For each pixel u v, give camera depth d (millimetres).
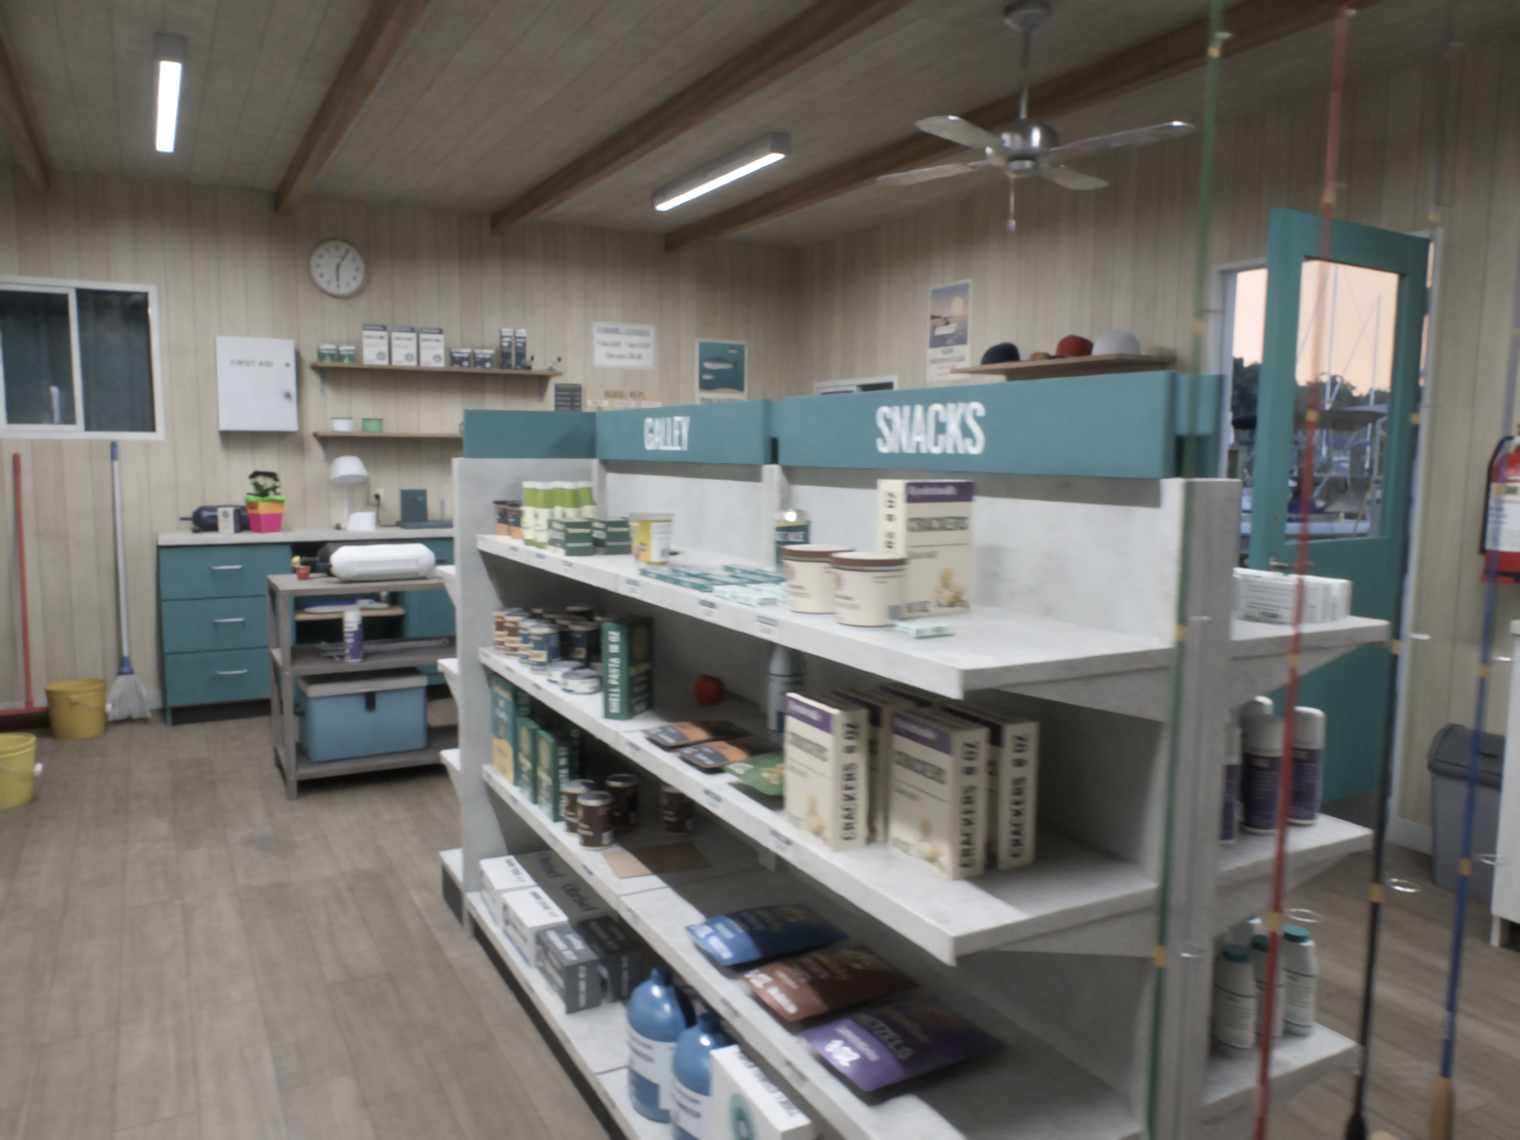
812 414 2056
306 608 5756
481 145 4762
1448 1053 1433
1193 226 4486
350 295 5890
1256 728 1562
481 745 3023
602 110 4252
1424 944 3071
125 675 5374
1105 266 4902
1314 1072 1588
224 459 5706
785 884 2211
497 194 5686
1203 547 1360
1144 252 4709
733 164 4837
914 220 6082
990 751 1437
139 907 3243
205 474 5672
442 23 3390
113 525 5503
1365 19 3296
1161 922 1144
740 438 2309
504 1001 2712
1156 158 4631
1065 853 1496
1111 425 1423
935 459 1743
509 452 3004
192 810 4104
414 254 6038
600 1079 2145
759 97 4078
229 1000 2706
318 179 5397
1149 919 1392
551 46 3576
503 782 2866
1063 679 1279
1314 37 3443
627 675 2193
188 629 5284
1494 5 3185
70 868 3535
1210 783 1413
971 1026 1595
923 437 1767
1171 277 4593
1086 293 5008
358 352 5956
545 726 2677
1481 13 3244
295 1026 2587
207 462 5670
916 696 1574
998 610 1646
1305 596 1536
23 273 5221
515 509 2737
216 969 2865
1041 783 1613
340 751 4405
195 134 4630
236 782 4448
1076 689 1290
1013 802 1431
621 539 2449
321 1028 2579
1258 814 1569
